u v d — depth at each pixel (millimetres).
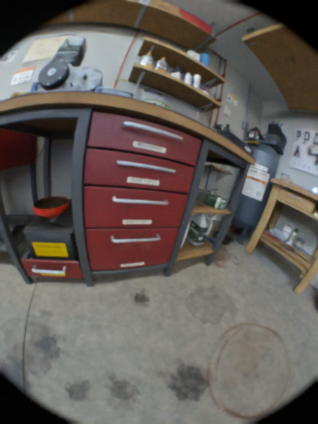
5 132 218
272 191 1025
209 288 767
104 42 349
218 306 630
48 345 214
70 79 282
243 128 1246
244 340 396
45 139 576
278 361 204
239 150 557
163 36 418
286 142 1001
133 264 653
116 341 367
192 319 541
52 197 581
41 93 158
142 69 503
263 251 1378
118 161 385
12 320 190
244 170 692
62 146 710
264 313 546
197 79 671
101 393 127
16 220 545
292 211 1121
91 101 252
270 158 1048
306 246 908
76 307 450
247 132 1336
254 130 1165
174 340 422
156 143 435
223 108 1058
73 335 317
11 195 615
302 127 775
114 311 507
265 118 1256
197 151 515
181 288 742
